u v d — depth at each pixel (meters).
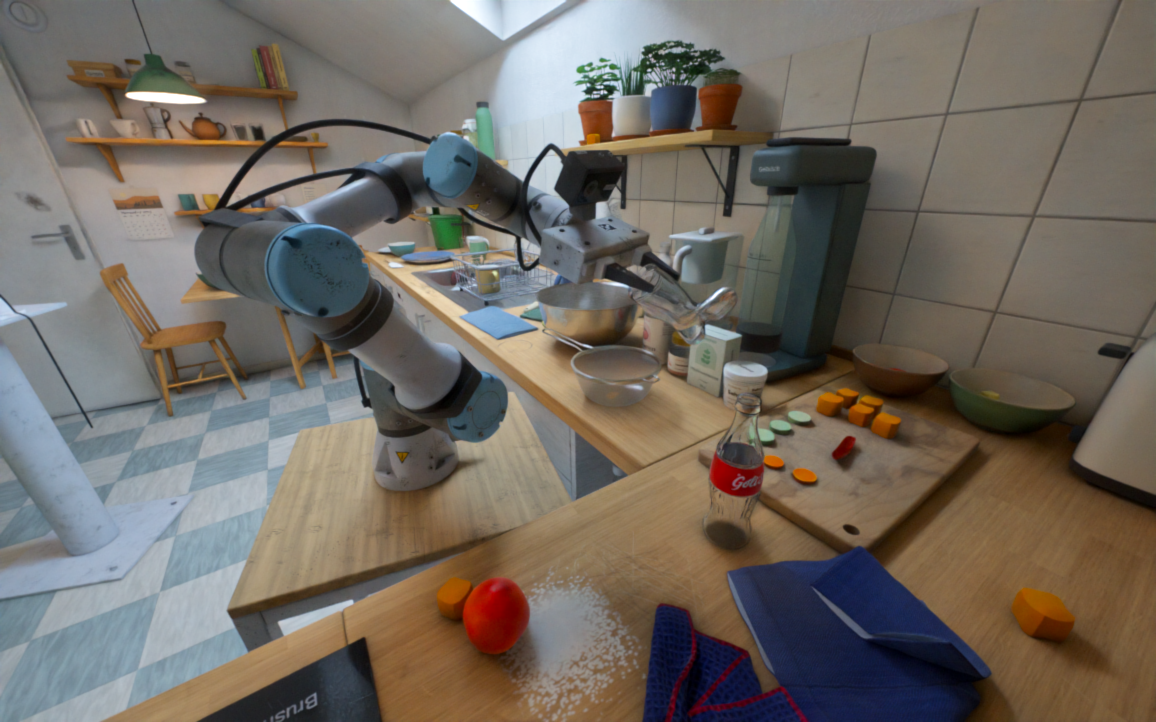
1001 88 0.637
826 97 0.834
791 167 0.667
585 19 1.356
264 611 0.472
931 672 0.333
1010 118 0.637
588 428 0.698
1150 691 0.325
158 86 1.938
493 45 1.829
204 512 1.819
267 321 3.109
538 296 1.012
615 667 0.348
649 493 0.539
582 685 0.336
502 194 0.492
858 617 0.372
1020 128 0.631
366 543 0.534
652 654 0.343
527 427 0.776
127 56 2.349
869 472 0.540
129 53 2.349
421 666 0.352
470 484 0.633
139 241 2.614
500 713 0.320
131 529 1.719
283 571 0.498
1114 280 0.591
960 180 0.700
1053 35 0.585
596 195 0.473
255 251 0.332
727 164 1.049
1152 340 0.492
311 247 0.328
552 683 0.338
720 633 0.373
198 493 1.932
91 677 1.214
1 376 1.354
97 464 2.150
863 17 0.760
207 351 2.977
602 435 0.666
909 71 0.721
